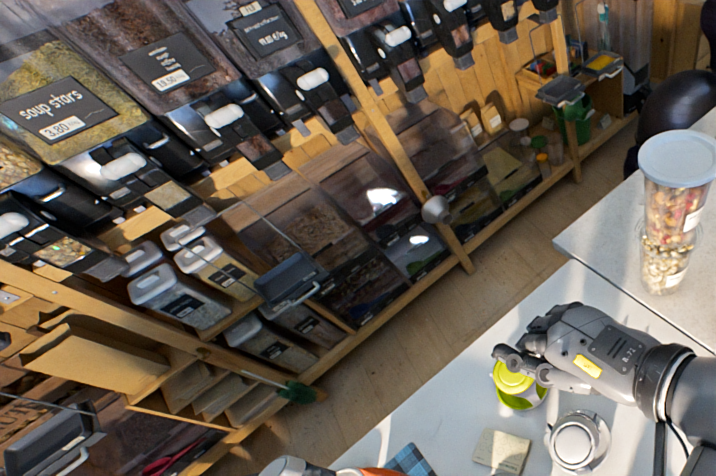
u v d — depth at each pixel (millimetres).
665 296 685
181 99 831
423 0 1035
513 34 1228
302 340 1538
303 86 845
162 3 851
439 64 1192
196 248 1033
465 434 585
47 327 949
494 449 559
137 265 1035
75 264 749
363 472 495
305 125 1006
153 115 823
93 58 835
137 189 758
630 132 2361
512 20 1185
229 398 1269
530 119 2163
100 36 818
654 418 257
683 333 649
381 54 995
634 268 728
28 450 898
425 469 561
